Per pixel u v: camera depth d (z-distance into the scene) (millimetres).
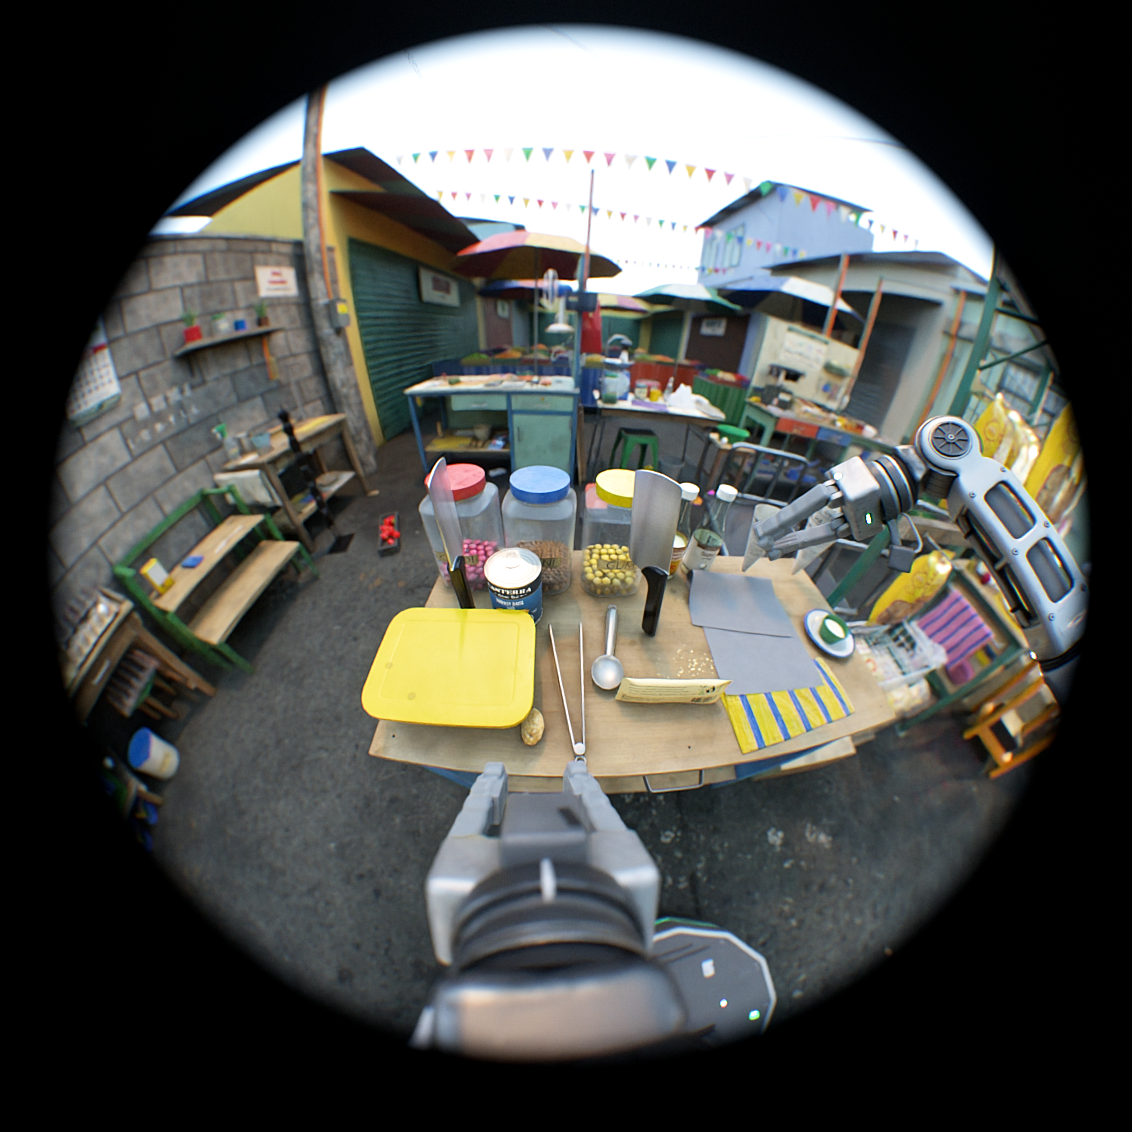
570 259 3206
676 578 591
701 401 2261
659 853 668
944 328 1549
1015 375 883
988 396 223
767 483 2816
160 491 790
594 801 151
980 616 588
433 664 339
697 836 699
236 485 1164
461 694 313
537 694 393
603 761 327
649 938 63
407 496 2213
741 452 2259
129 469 592
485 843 92
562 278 3677
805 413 1966
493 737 343
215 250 633
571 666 431
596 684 409
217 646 797
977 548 142
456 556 399
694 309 5300
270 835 521
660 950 335
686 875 607
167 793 421
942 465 153
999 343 942
